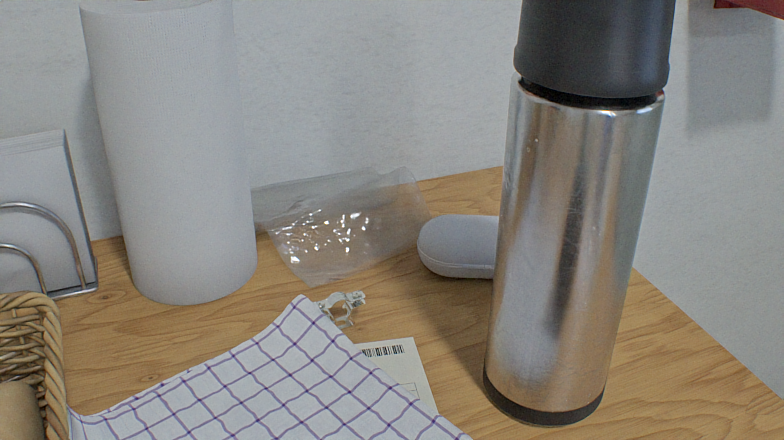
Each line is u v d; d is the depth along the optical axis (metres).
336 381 0.461
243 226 0.548
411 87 0.698
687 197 0.930
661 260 0.971
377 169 0.728
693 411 0.436
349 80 0.670
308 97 0.663
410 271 0.582
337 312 0.535
